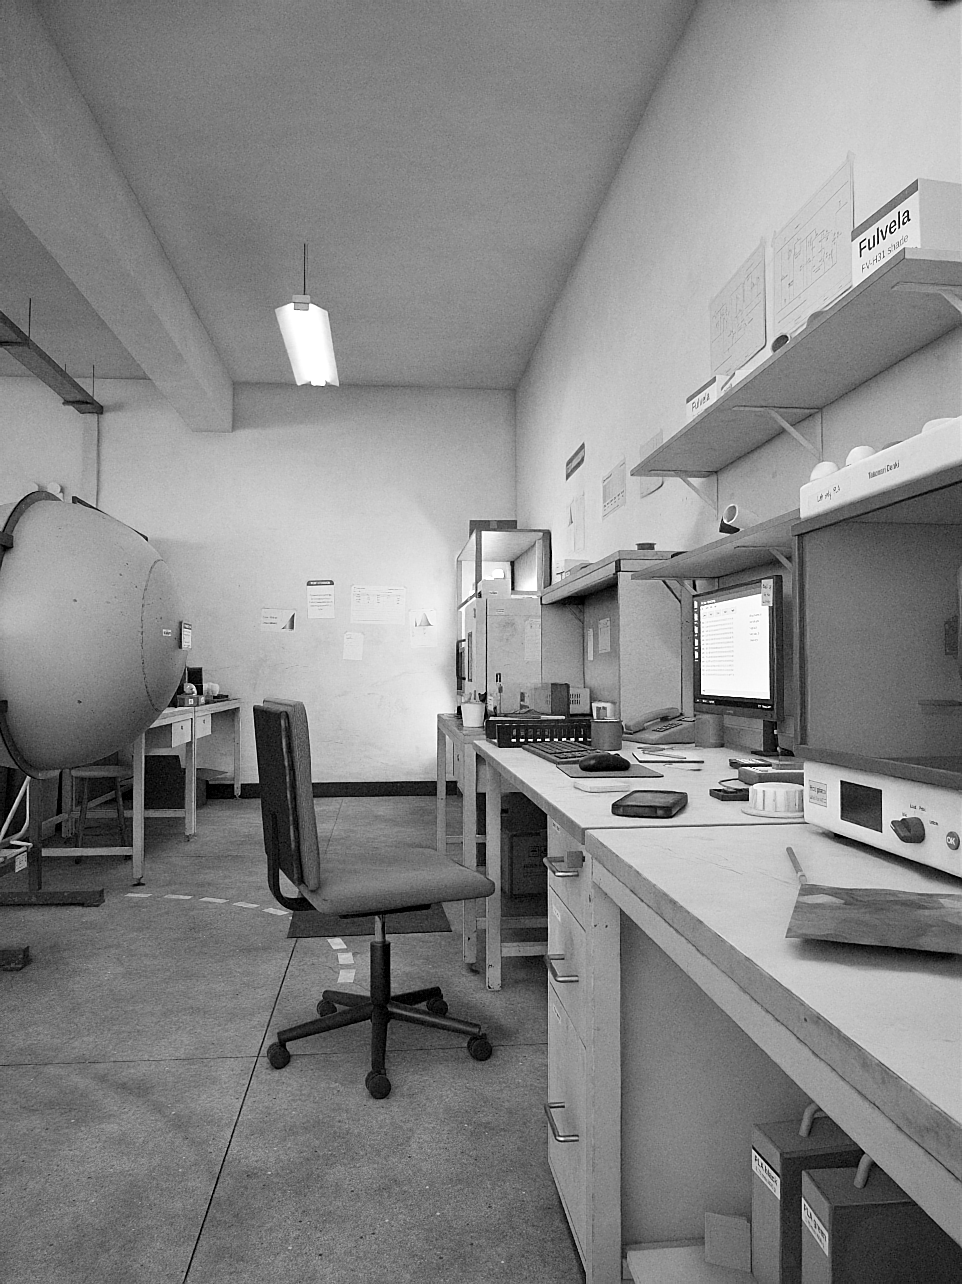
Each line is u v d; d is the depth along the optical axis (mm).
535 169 3991
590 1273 1167
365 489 7024
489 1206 1603
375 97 3475
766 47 2411
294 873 2026
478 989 2720
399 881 2141
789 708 2293
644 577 2787
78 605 2950
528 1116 1934
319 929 3346
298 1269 1427
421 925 3395
